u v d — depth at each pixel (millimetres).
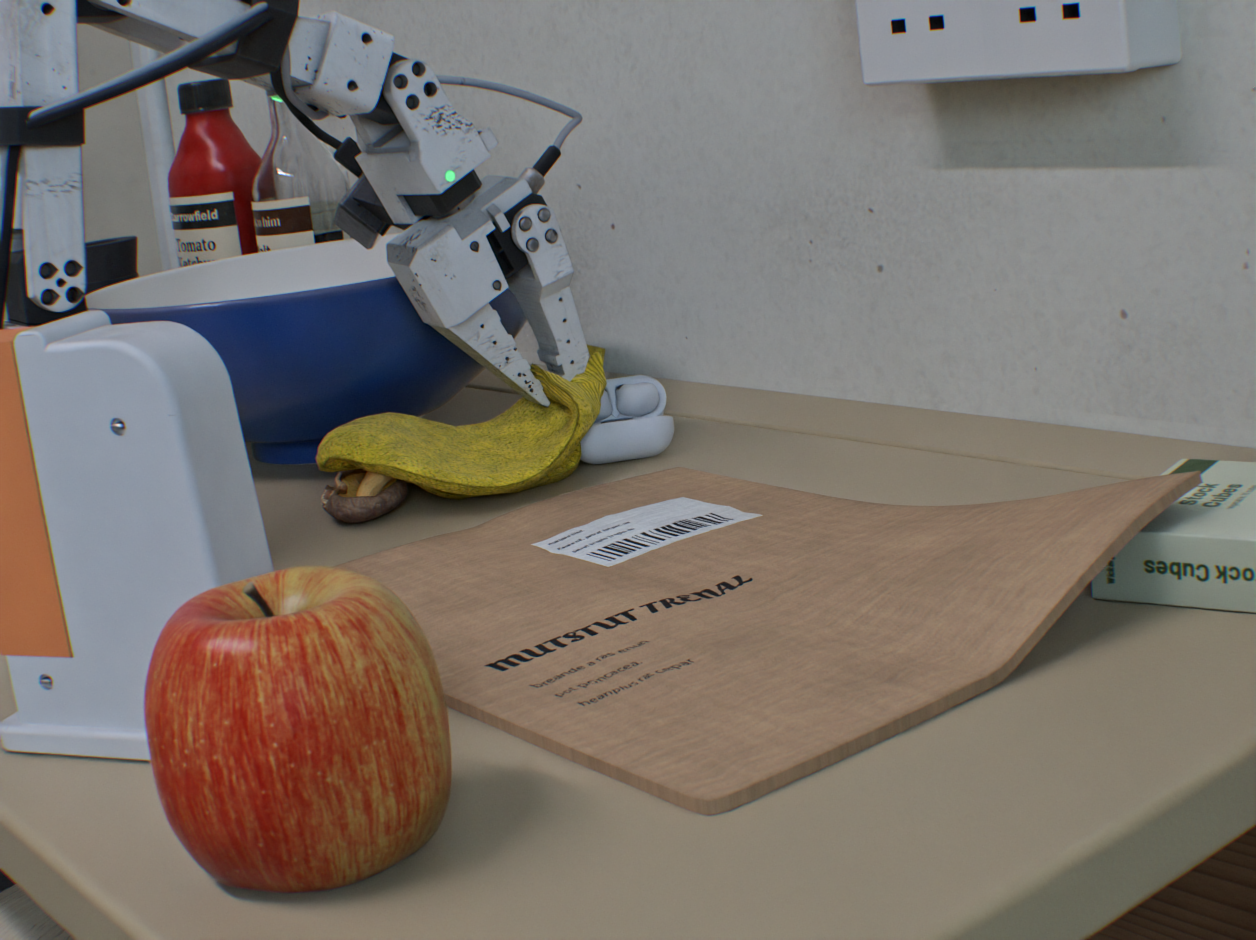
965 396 829
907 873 387
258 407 823
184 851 439
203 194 1120
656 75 947
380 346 807
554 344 793
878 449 778
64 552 496
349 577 428
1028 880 378
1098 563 512
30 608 506
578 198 1028
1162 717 453
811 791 436
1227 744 431
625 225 999
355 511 737
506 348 778
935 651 508
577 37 993
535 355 1100
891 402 868
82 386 478
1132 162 723
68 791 486
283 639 392
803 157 875
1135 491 549
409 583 633
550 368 808
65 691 510
